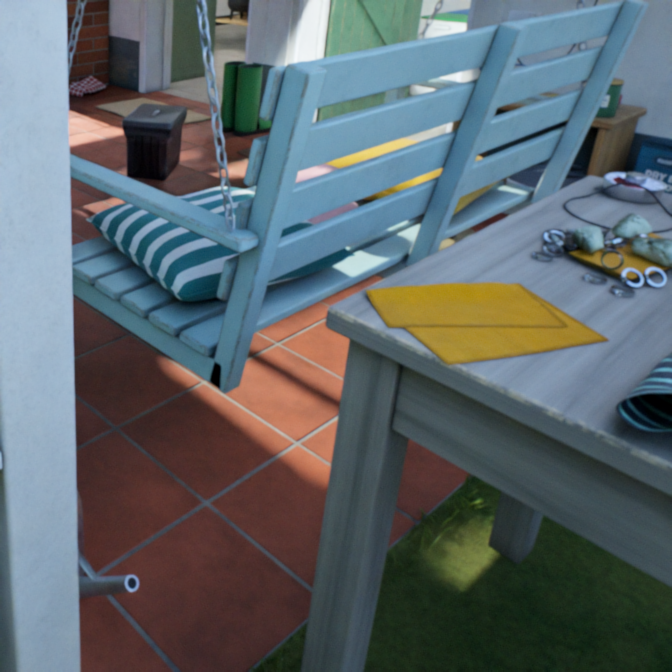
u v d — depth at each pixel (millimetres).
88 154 3726
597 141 2588
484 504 1505
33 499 808
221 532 1440
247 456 1640
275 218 1057
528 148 1693
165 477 1581
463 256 903
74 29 1267
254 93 3916
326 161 1151
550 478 667
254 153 1031
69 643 933
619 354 702
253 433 1712
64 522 853
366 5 4075
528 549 1371
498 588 1318
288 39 3938
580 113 1746
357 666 970
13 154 651
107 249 1586
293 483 1562
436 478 1574
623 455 585
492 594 1307
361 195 1282
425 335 733
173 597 1305
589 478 639
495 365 686
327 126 1104
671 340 724
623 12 1629
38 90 646
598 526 643
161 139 3247
